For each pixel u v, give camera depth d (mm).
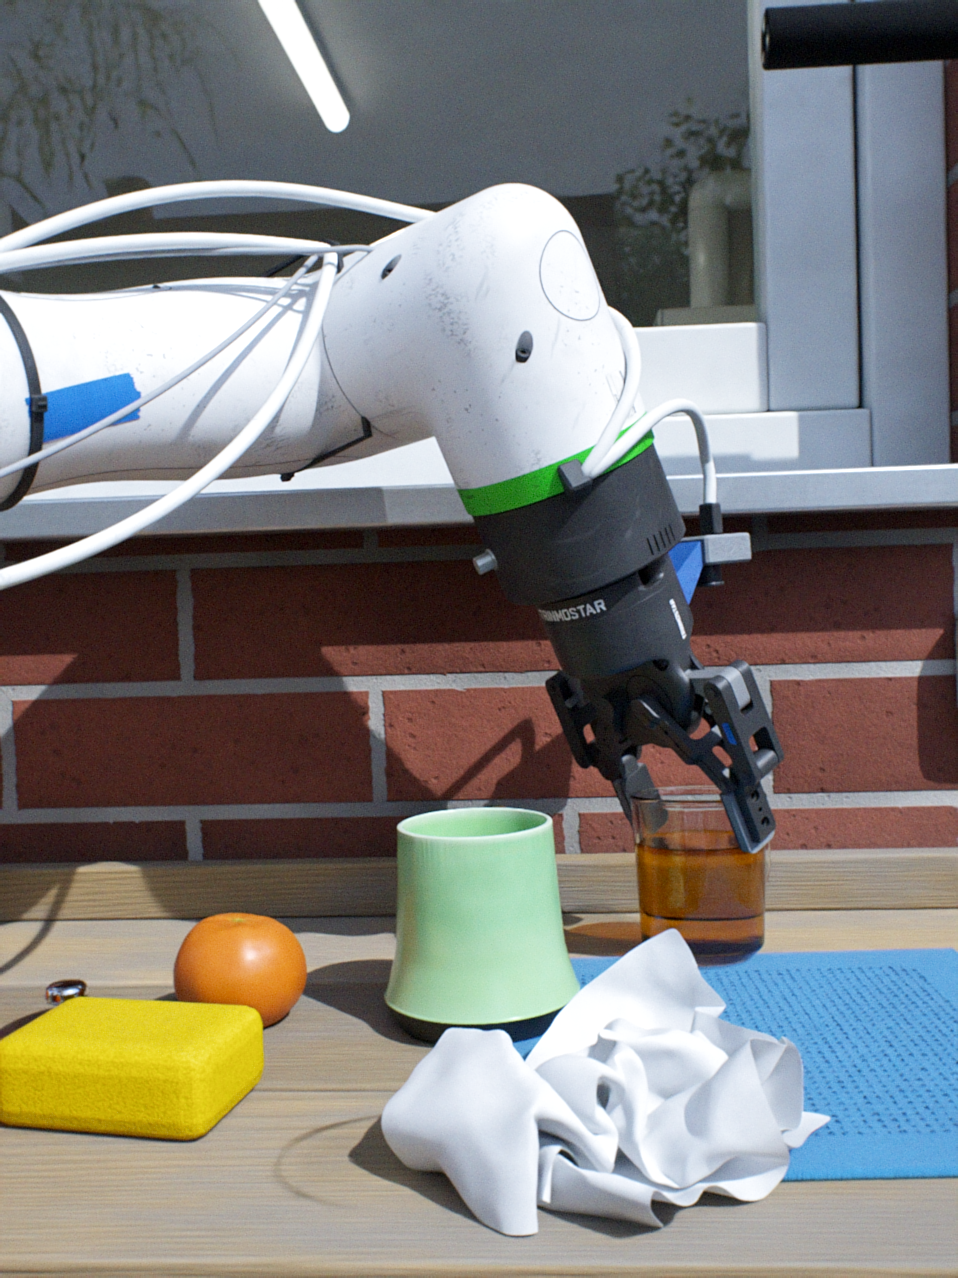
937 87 888
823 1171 451
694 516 783
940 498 754
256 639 839
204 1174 470
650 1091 477
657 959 547
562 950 608
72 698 849
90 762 850
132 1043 506
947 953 695
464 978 580
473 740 831
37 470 557
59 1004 607
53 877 831
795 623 813
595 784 826
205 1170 473
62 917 832
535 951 590
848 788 815
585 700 727
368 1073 560
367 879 816
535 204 589
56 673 849
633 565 621
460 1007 578
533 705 827
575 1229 422
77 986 612
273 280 669
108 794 850
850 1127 487
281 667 838
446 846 584
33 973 722
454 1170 434
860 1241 408
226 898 823
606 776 729
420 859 591
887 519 806
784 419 905
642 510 621
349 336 630
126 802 850
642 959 548
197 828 847
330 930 790
